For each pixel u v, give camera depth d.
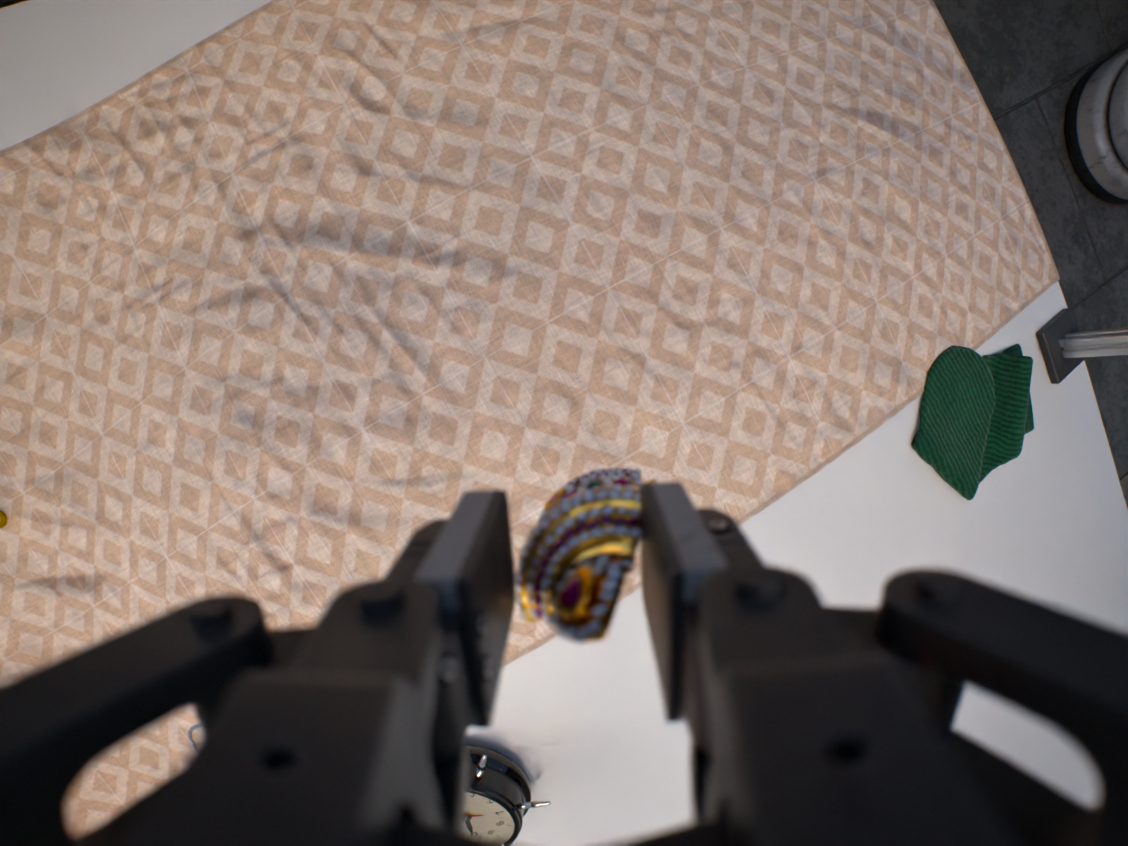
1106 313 1.360
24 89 0.349
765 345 0.440
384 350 0.403
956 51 0.453
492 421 0.416
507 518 0.100
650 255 0.424
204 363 0.385
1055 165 1.303
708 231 0.429
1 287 0.354
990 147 0.463
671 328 0.429
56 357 0.364
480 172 0.404
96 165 0.359
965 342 0.468
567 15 0.403
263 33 0.371
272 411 0.395
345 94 0.386
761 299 0.437
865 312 0.451
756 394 0.441
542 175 0.410
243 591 0.398
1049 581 0.508
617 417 0.428
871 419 0.457
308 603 0.406
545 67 0.404
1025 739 0.522
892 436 0.462
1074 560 0.512
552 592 0.091
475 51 0.396
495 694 0.076
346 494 0.406
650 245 0.423
